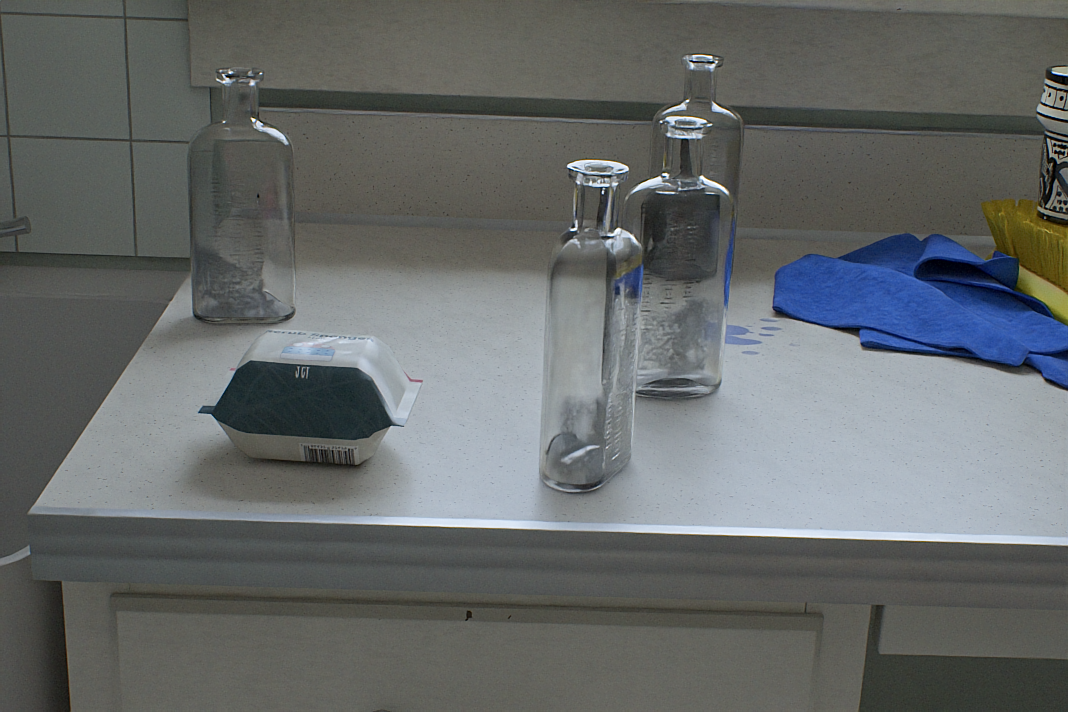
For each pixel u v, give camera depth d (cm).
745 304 124.0
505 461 93.3
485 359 109.7
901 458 96.1
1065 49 138.2
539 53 137.7
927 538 85.6
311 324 115.3
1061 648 91.6
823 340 116.5
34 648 94.3
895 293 120.5
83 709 92.1
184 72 139.1
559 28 137.0
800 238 142.7
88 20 137.4
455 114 139.0
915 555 85.5
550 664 90.1
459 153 140.3
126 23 137.6
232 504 86.3
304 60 137.6
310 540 84.8
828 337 117.2
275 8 136.1
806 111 141.5
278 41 137.1
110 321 136.9
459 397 102.7
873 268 123.8
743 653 90.1
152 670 89.9
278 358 89.7
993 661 160.8
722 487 91.0
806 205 142.3
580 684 90.6
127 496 86.7
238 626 89.1
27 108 140.0
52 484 87.8
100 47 138.2
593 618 89.6
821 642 91.2
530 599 90.1
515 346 112.5
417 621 89.1
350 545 84.9
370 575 85.5
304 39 137.0
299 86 138.4
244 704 90.8
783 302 122.2
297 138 139.7
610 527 85.3
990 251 141.6
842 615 90.7
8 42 138.0
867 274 123.3
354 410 89.1
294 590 89.7
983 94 139.4
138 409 98.6
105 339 137.3
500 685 90.6
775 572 85.8
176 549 84.8
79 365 138.0
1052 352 113.4
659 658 90.1
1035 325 117.7
